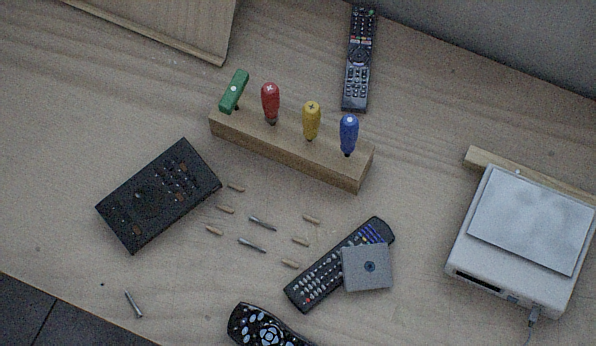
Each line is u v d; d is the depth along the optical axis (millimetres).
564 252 1730
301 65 1928
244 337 1730
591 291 1779
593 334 1754
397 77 1919
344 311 1769
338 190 1844
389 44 1942
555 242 1736
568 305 1771
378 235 1795
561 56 1860
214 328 1760
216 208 1833
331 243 1810
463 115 1892
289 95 1907
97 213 1831
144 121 1891
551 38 1824
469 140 1875
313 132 1748
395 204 1834
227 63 1930
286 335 1729
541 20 1790
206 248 1808
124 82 1917
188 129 1885
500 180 1774
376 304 1773
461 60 1930
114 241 1813
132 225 1791
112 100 1905
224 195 1841
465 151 1868
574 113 1893
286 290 1763
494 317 1764
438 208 1831
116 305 1774
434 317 1765
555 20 1772
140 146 1874
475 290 1781
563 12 1742
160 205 1797
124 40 1947
